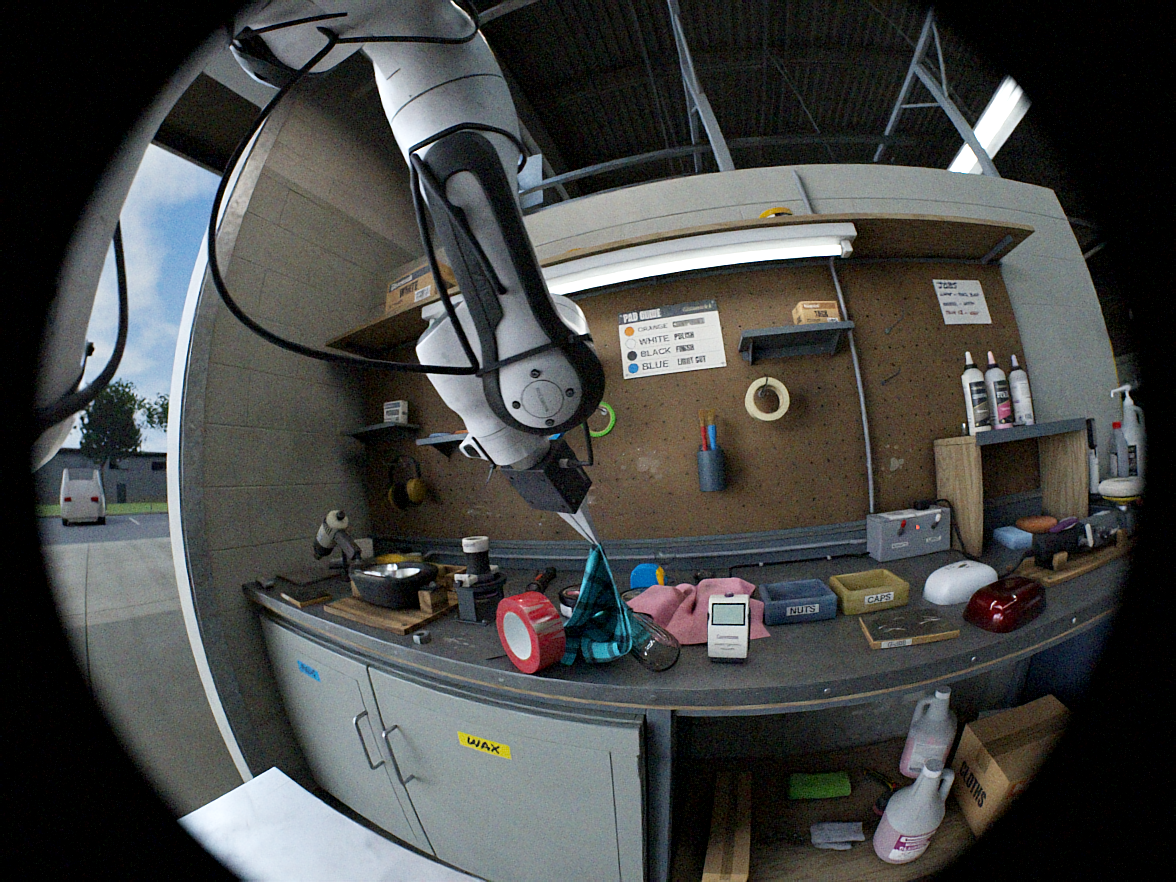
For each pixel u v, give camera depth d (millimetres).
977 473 584
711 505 989
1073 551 324
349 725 664
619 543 1060
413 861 139
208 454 792
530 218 1252
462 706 552
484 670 517
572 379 276
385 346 1378
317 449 1225
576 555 1109
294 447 1124
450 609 767
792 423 929
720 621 481
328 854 122
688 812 699
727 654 470
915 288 807
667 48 2767
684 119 3931
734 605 480
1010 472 680
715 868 438
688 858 535
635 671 487
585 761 475
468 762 545
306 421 1183
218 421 833
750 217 1003
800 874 395
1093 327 524
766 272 962
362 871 117
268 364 1022
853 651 411
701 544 1017
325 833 141
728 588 650
